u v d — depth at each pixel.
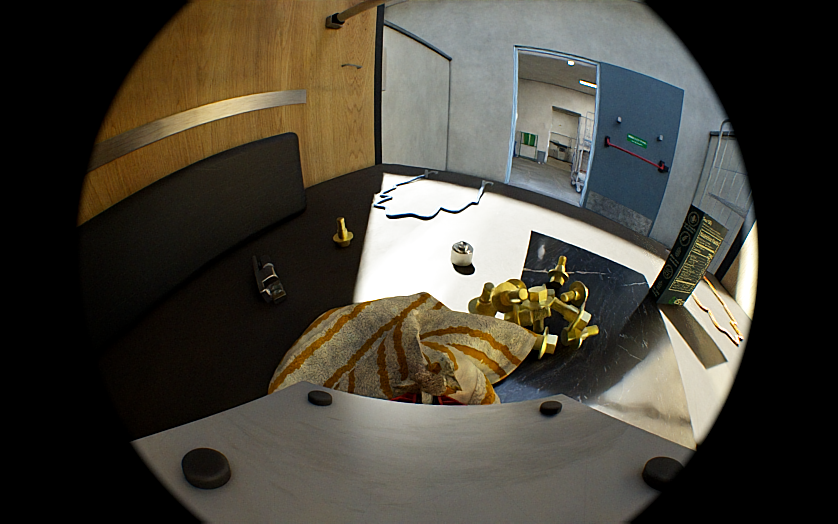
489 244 0.362
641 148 1.292
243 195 0.310
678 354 0.118
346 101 0.640
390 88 1.592
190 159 0.275
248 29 0.207
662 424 0.064
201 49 0.146
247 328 0.195
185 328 0.166
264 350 0.177
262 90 0.365
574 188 3.248
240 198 0.306
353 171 0.824
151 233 0.151
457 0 1.445
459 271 0.300
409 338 0.133
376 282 0.279
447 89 2.406
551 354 0.181
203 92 0.221
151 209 0.142
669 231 1.464
